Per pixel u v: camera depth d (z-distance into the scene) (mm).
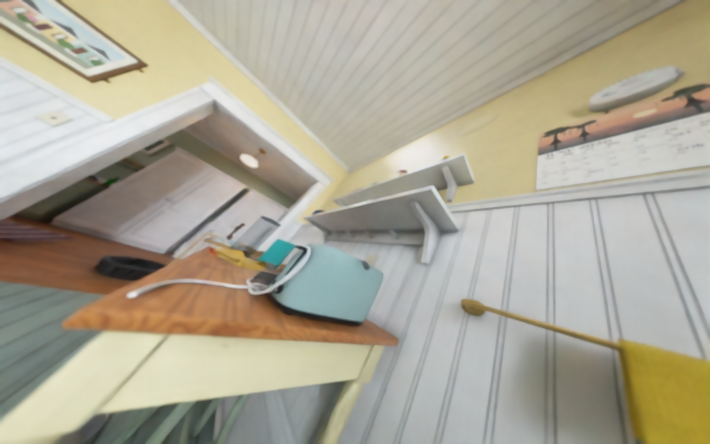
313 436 407
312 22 1070
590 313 276
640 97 464
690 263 250
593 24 742
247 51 1377
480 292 394
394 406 351
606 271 296
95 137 1026
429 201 456
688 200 293
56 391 133
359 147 1907
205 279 297
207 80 1371
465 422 280
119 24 1085
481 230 501
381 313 521
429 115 1330
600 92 524
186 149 2966
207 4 1180
